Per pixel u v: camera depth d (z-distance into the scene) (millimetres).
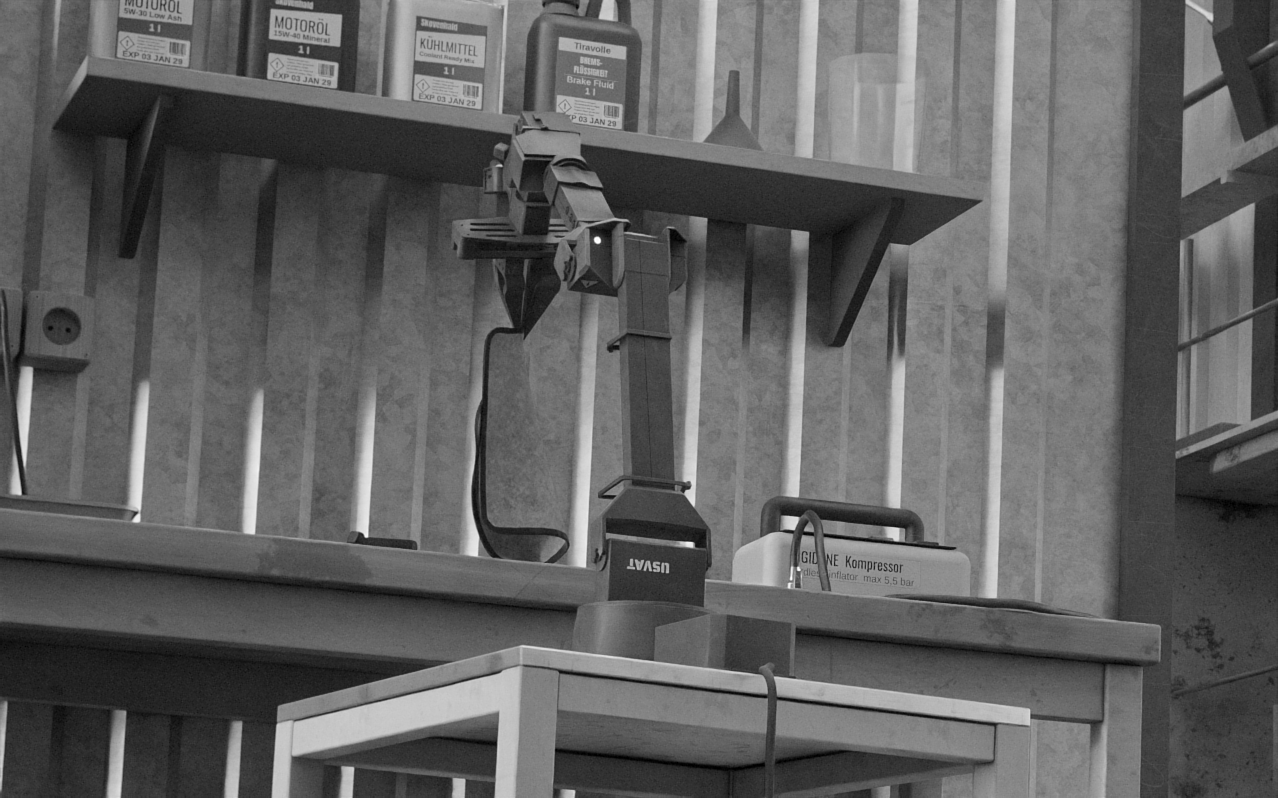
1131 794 3735
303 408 4097
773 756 2939
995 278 4431
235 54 4148
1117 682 3748
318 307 4130
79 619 3394
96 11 3940
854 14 4404
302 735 3223
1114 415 4468
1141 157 4507
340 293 4150
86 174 4050
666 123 4319
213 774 4020
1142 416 4456
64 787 3962
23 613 3377
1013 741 3100
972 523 4381
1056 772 4372
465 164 4108
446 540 4151
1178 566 9254
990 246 4441
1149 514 4440
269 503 4068
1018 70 4470
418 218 4176
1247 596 9309
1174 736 9181
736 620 3032
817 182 4126
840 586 4010
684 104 4330
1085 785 4383
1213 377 10911
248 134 4025
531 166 3519
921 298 4381
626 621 3146
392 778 4071
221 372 4089
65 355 3950
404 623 3502
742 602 3597
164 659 3940
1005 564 4368
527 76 4125
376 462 4117
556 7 4128
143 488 4021
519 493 3653
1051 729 4378
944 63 4437
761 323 4324
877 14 4435
